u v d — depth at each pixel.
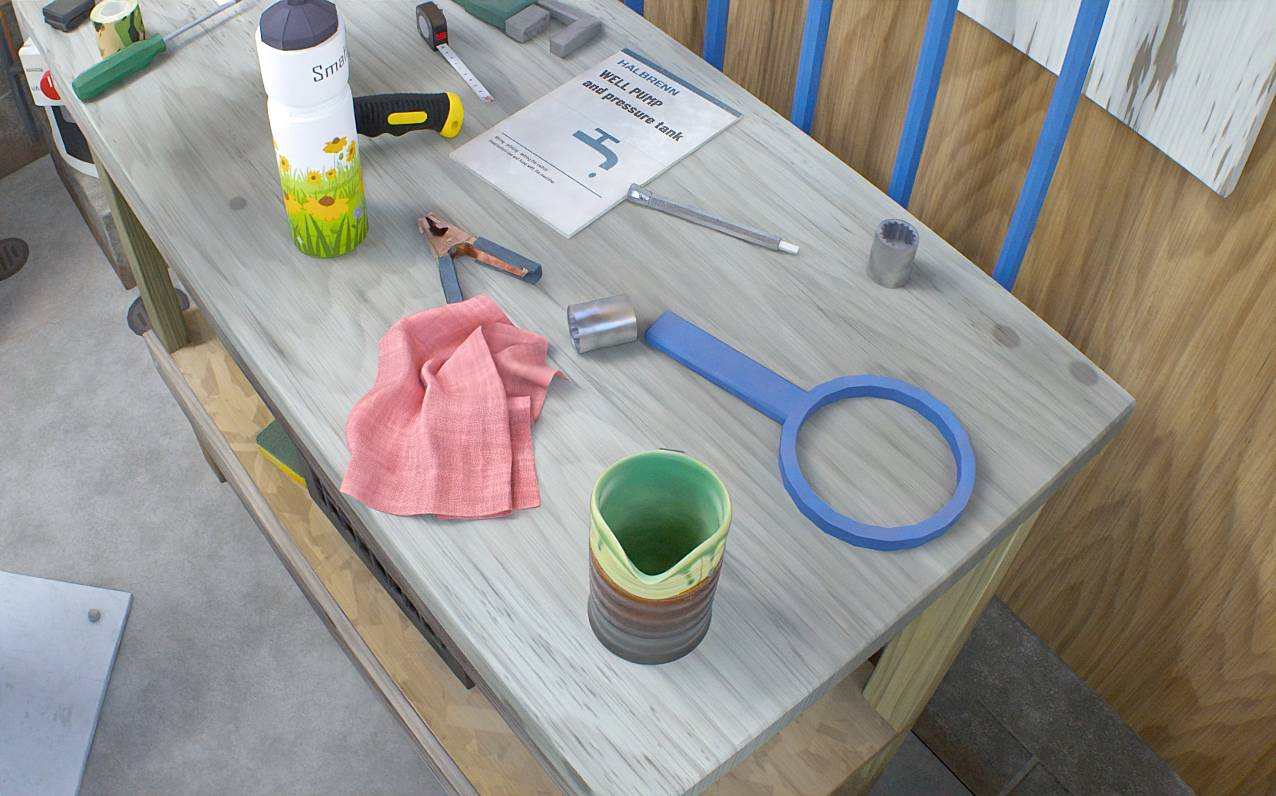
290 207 0.859
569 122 0.988
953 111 0.971
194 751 1.528
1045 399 0.817
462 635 0.700
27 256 2.119
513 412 0.784
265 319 0.850
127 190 1.072
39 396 1.907
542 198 0.928
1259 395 0.828
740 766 1.220
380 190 0.938
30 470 1.811
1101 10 0.714
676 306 0.864
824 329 0.854
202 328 1.589
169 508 1.776
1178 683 1.059
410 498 0.751
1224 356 0.843
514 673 0.682
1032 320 0.865
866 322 0.859
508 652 0.691
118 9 1.051
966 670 1.380
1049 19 0.810
